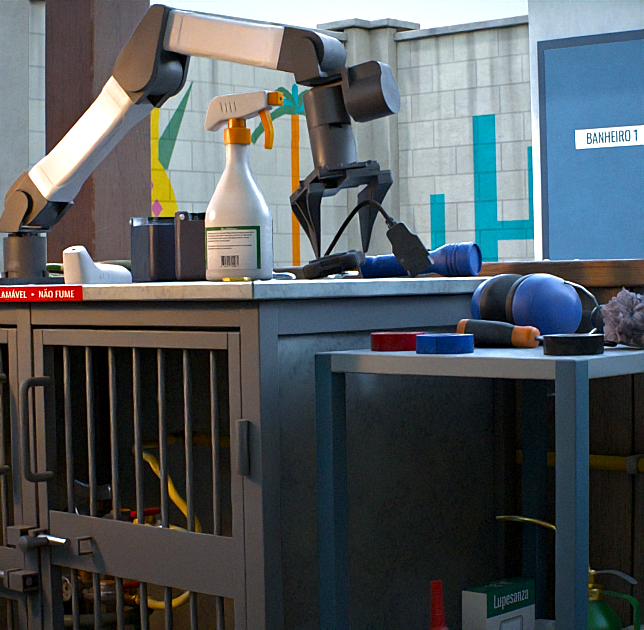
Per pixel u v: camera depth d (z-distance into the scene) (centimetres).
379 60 1146.0
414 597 193.2
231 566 175.5
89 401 192.6
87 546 192.9
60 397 255.9
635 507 200.4
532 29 766.6
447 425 197.9
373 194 198.8
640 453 199.7
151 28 207.5
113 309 187.6
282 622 173.6
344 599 173.8
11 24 909.6
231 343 174.1
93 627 223.7
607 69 733.4
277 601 173.0
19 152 915.8
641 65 720.6
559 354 156.9
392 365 166.2
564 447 151.6
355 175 195.7
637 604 171.6
